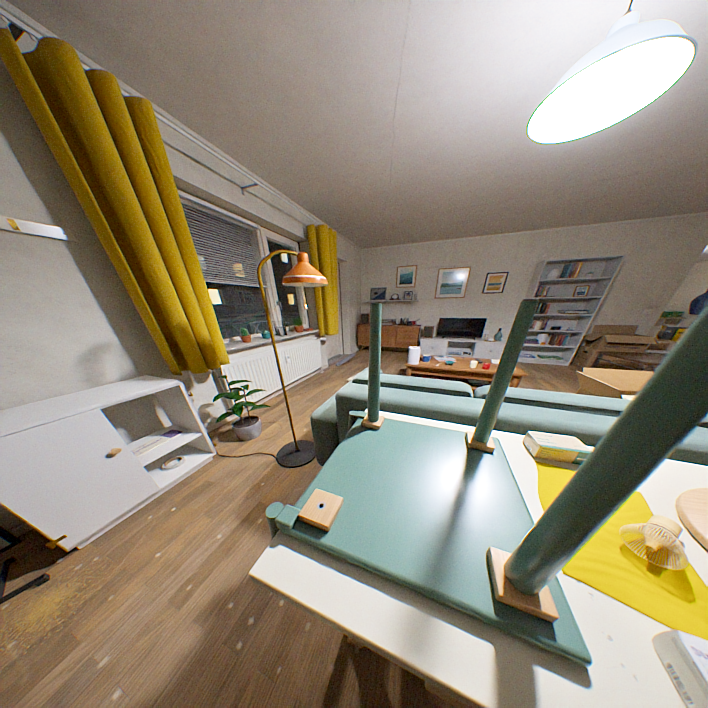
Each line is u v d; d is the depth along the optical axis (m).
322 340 3.022
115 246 0.885
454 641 0.225
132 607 0.672
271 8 0.718
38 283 0.840
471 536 0.312
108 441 0.828
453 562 0.280
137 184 0.878
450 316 3.780
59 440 0.714
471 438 0.515
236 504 1.018
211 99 1.031
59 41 0.653
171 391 1.108
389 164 1.519
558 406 0.681
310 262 2.512
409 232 2.945
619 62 0.645
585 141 1.321
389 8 0.721
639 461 0.137
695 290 5.257
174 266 1.026
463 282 3.464
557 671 0.206
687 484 0.417
